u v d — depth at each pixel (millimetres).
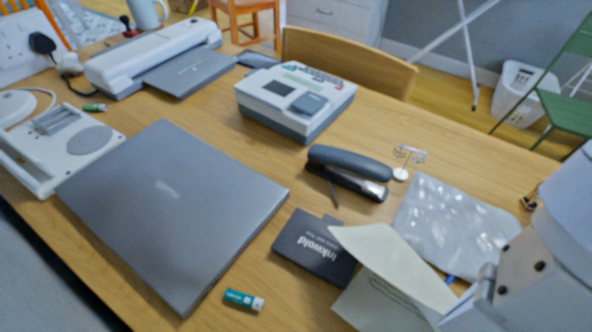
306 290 323
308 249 340
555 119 1095
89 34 2434
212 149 440
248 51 706
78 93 560
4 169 416
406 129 536
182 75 586
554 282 113
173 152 431
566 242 112
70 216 367
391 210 406
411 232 368
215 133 498
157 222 347
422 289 271
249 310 304
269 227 377
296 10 2101
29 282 248
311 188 426
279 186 398
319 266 326
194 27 659
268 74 518
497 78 2057
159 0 750
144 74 584
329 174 436
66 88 578
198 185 391
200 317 295
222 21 2727
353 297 316
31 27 563
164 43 595
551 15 1640
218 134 497
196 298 289
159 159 420
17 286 221
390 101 598
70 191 370
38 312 209
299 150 480
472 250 356
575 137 1754
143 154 425
